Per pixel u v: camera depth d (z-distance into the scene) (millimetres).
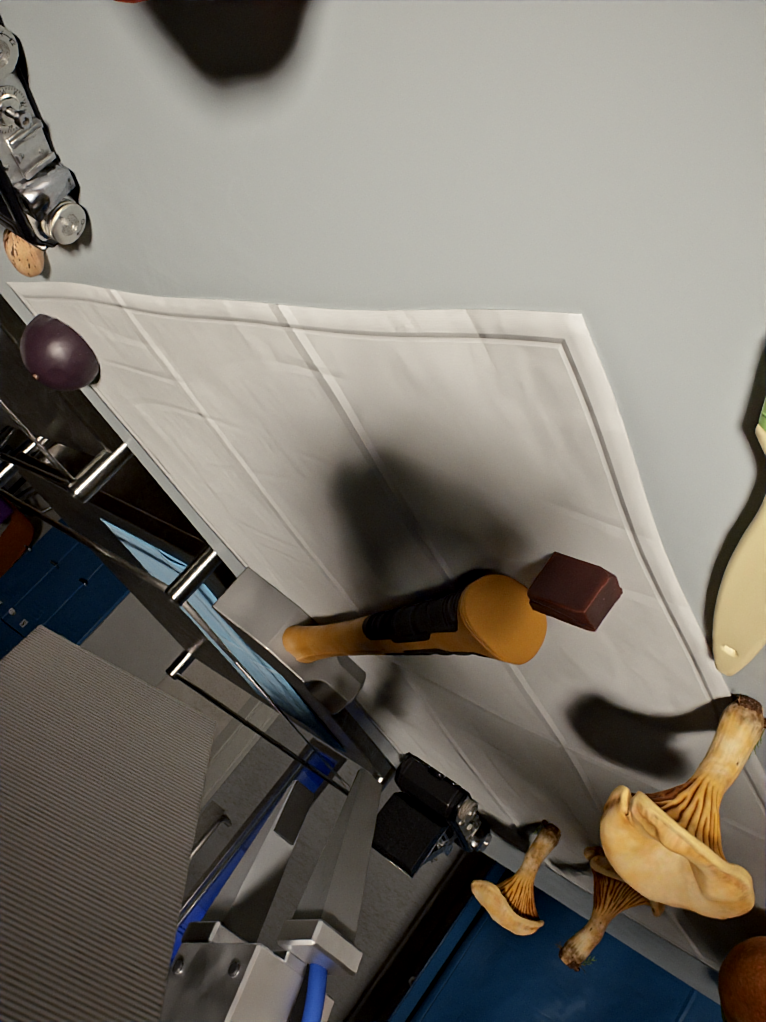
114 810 57
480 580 444
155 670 4086
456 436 381
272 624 760
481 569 467
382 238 313
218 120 323
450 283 308
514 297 292
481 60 231
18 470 1193
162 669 4109
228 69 299
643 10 194
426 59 242
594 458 329
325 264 349
